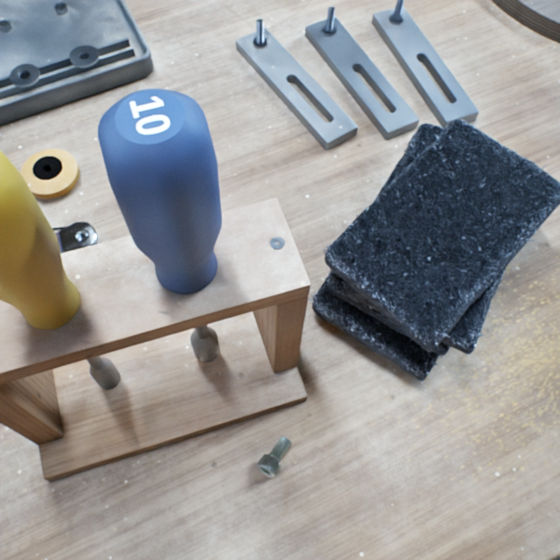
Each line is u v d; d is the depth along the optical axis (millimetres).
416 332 341
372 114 472
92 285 268
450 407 378
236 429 370
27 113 470
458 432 371
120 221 435
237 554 339
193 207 201
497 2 538
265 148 466
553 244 432
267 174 455
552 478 360
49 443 353
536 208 377
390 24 514
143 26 523
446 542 344
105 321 260
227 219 284
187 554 339
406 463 363
